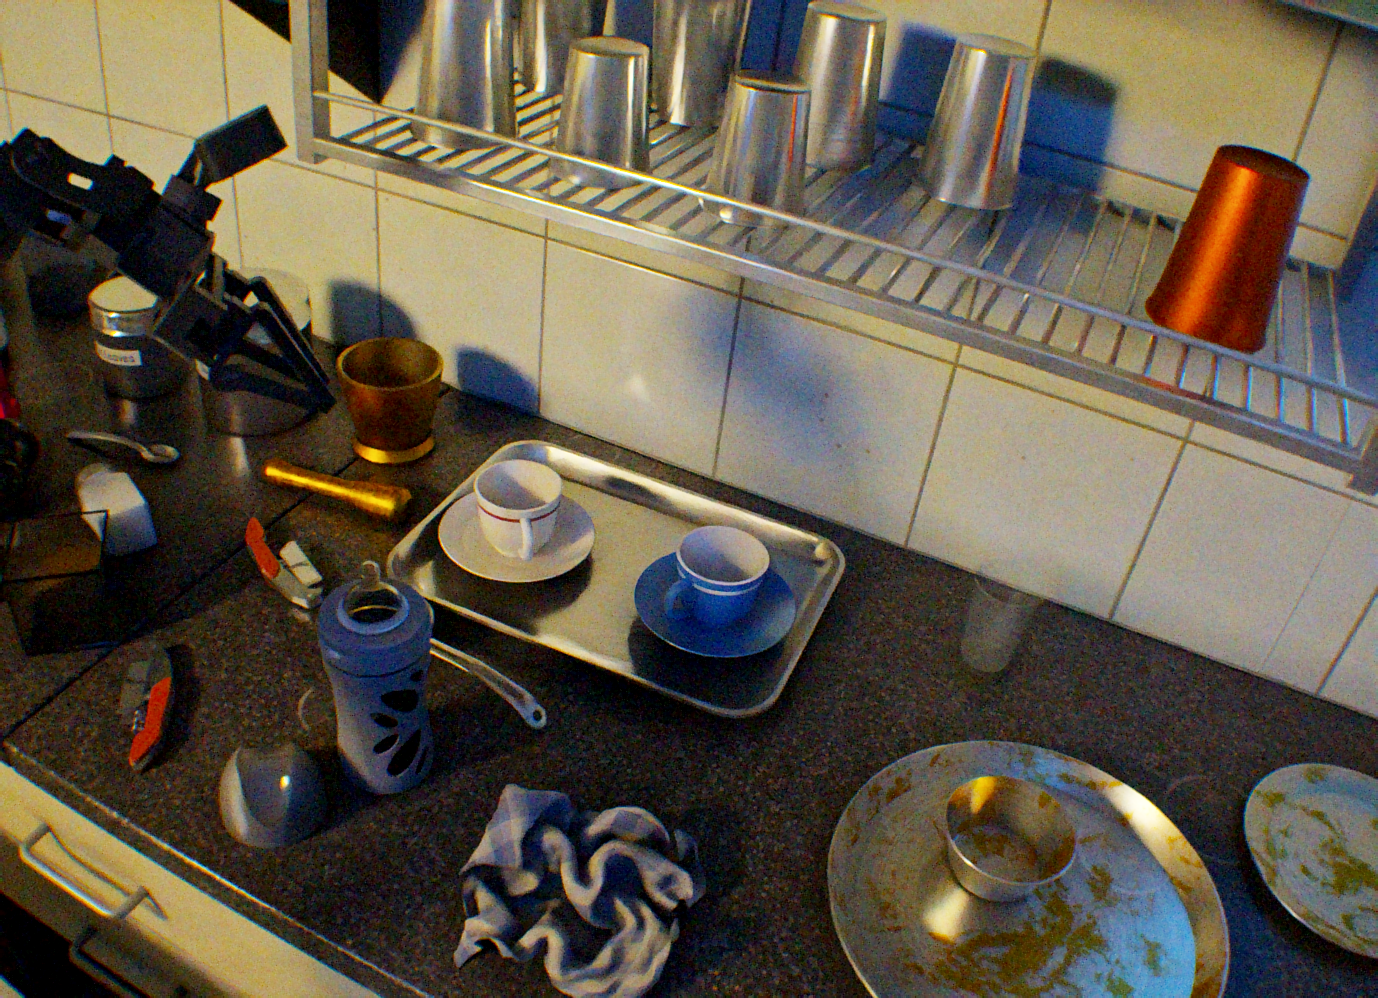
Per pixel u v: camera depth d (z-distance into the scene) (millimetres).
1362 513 875
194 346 582
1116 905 771
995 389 960
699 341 1059
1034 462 980
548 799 732
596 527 1048
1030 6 791
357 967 681
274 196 1185
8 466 926
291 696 840
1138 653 996
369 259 1174
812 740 871
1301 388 848
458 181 705
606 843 753
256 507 1012
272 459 1028
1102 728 916
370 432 1063
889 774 827
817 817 812
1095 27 780
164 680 815
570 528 1020
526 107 835
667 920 724
